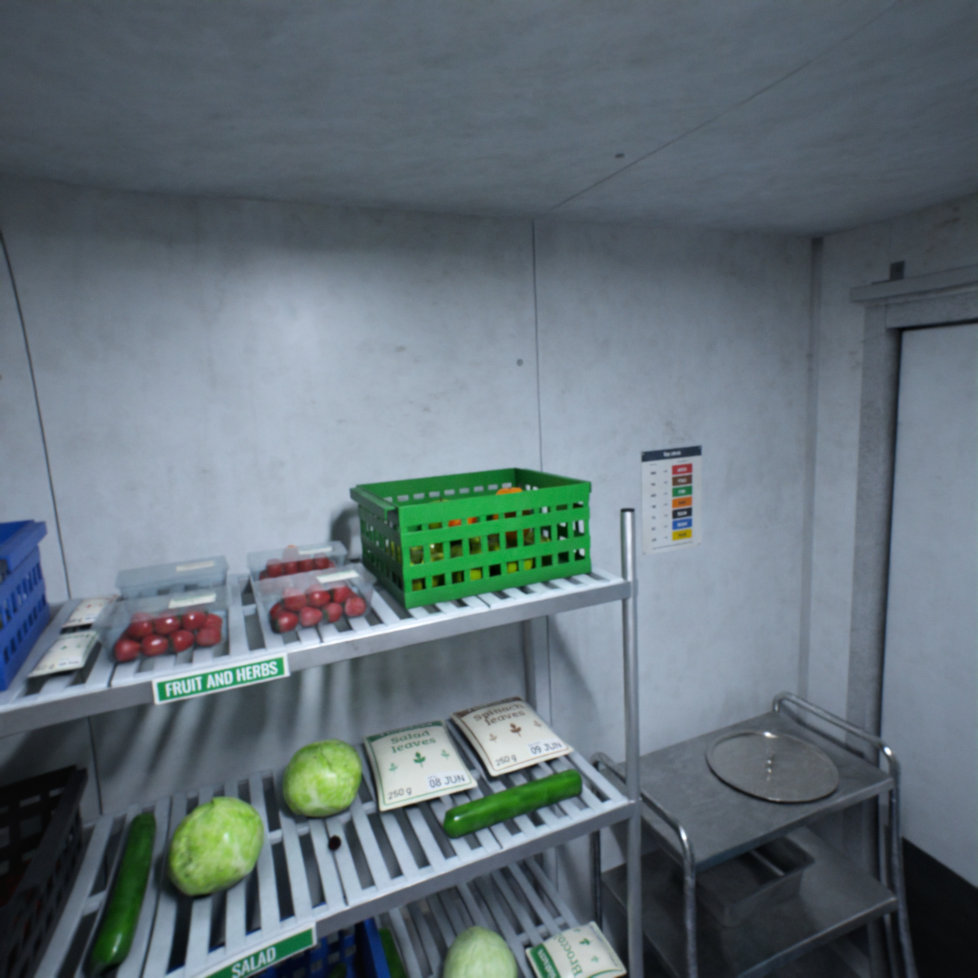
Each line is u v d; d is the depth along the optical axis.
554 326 1.556
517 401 1.540
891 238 1.678
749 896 1.549
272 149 0.995
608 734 1.788
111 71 0.762
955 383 1.621
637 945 1.256
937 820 1.807
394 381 1.408
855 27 0.752
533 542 1.183
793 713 2.101
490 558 1.075
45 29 0.705
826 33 0.753
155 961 0.928
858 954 2.048
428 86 0.812
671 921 1.603
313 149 1.003
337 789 1.160
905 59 0.843
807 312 1.898
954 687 1.708
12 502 1.150
